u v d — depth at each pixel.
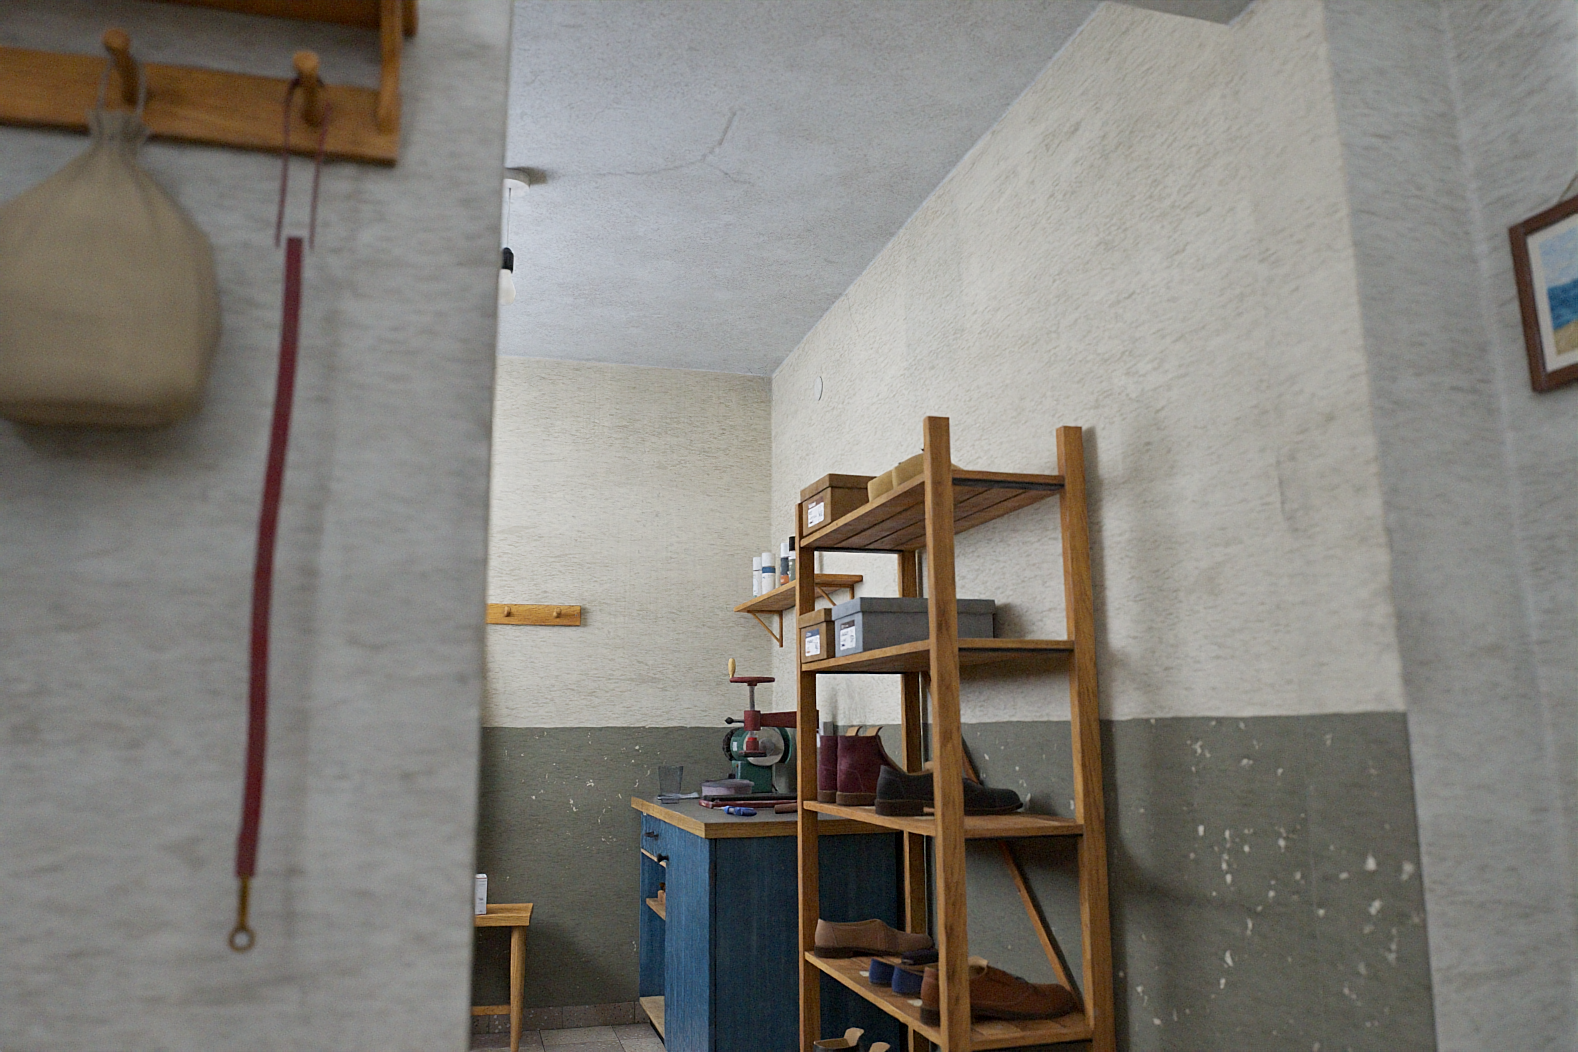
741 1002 2.860
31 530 0.988
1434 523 1.420
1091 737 2.109
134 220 0.965
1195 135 1.932
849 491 2.723
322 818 1.011
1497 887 1.340
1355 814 1.424
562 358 4.379
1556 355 1.397
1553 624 1.401
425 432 1.101
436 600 1.074
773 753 3.847
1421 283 1.490
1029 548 2.445
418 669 1.058
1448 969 1.300
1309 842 1.594
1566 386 1.397
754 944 2.896
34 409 0.943
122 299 0.944
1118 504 2.117
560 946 3.985
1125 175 2.143
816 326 4.042
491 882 3.962
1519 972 1.326
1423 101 1.557
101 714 0.977
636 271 3.550
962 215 2.863
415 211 1.139
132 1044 0.936
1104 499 2.165
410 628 1.063
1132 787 2.026
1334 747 1.465
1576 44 1.394
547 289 3.687
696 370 4.529
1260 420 1.741
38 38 1.069
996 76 2.491
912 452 3.118
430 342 1.119
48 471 1.001
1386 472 1.414
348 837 1.014
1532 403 1.444
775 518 4.476
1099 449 2.191
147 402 0.946
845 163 2.880
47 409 0.943
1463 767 1.360
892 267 3.338
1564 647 1.385
